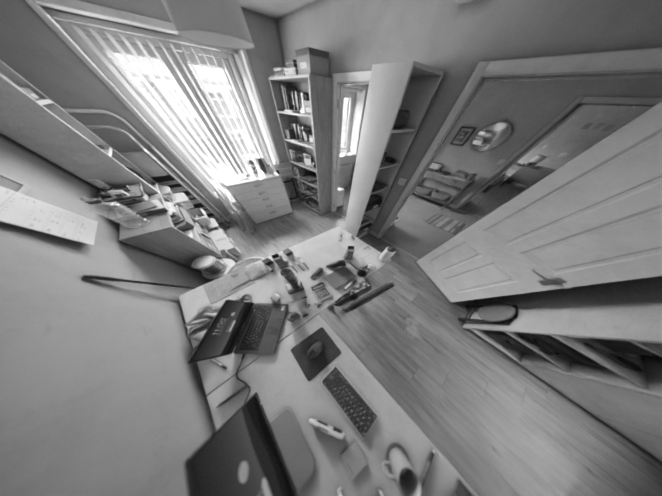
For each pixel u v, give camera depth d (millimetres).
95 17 972
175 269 1164
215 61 1389
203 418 584
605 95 1546
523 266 1007
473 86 823
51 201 743
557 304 1013
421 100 989
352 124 2774
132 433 420
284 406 620
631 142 605
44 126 827
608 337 704
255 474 394
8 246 498
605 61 572
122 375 490
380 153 1103
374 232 2368
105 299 615
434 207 3293
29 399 340
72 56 983
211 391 643
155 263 1027
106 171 1068
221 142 1839
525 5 612
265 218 2560
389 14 872
